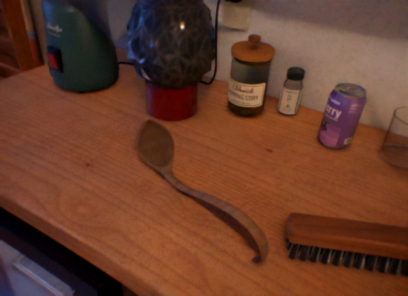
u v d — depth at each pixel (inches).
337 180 26.93
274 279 20.02
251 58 30.09
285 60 34.73
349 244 19.87
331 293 19.61
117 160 27.63
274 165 27.99
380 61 30.55
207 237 22.04
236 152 29.13
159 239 21.78
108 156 27.98
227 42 37.18
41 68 39.59
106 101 34.76
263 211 24.01
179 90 30.79
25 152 27.96
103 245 21.31
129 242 21.53
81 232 22.02
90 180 25.71
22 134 29.80
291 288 19.67
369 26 29.81
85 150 28.46
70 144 29.00
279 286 19.71
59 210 23.37
